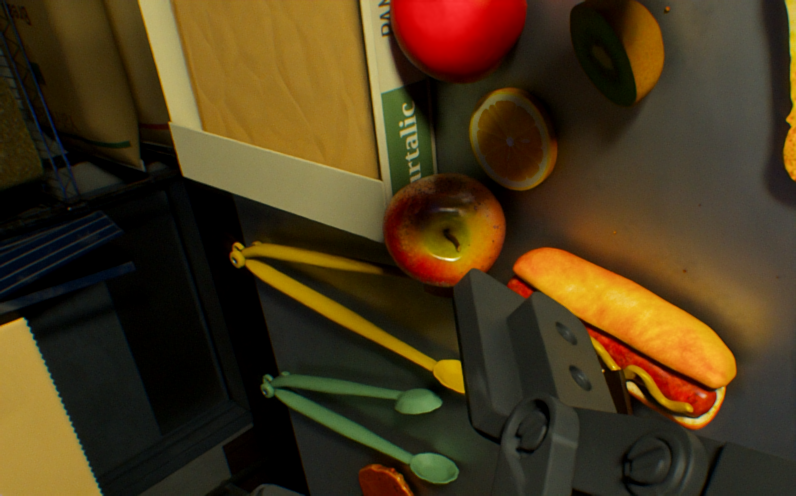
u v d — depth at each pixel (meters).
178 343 2.783
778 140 0.373
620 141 0.426
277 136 0.558
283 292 0.665
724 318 0.435
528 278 0.455
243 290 2.608
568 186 0.461
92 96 1.795
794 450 0.445
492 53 0.408
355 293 0.644
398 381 0.663
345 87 0.492
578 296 0.442
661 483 0.095
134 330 2.634
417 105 0.486
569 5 0.410
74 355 2.492
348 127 0.507
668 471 0.095
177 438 2.834
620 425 0.106
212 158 0.586
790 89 0.346
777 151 0.376
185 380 2.844
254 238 0.703
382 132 0.468
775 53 0.357
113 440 2.672
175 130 0.600
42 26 1.748
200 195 2.504
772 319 0.417
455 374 0.590
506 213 0.501
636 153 0.423
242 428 2.964
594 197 0.453
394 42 0.455
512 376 0.129
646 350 0.421
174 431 2.860
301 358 0.747
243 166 0.565
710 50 0.374
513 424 0.117
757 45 0.360
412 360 0.597
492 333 0.135
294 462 2.948
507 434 0.116
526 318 0.137
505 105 0.454
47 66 1.817
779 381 0.431
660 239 0.438
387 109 0.465
